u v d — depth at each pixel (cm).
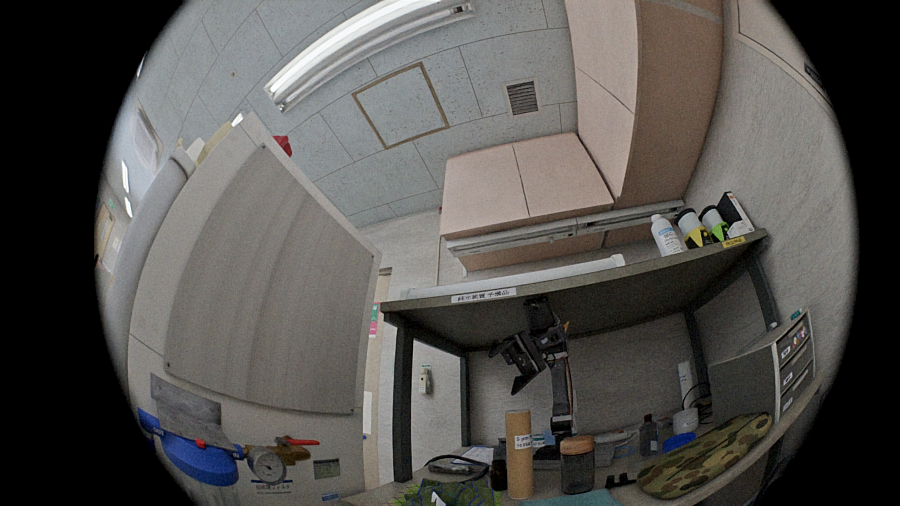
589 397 91.6
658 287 65.3
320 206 48.5
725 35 21.5
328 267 48.7
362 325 57.1
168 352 8.7
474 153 141.9
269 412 23.5
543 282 54.5
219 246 22.6
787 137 17.4
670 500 12.8
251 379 22.6
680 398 72.5
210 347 17.0
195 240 18.1
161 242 11.2
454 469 52.7
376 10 66.7
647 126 64.1
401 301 62.5
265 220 32.9
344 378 44.3
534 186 113.1
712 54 31.6
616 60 54.5
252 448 12.1
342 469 31.5
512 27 80.7
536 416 94.1
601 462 42.8
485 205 114.9
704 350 77.4
